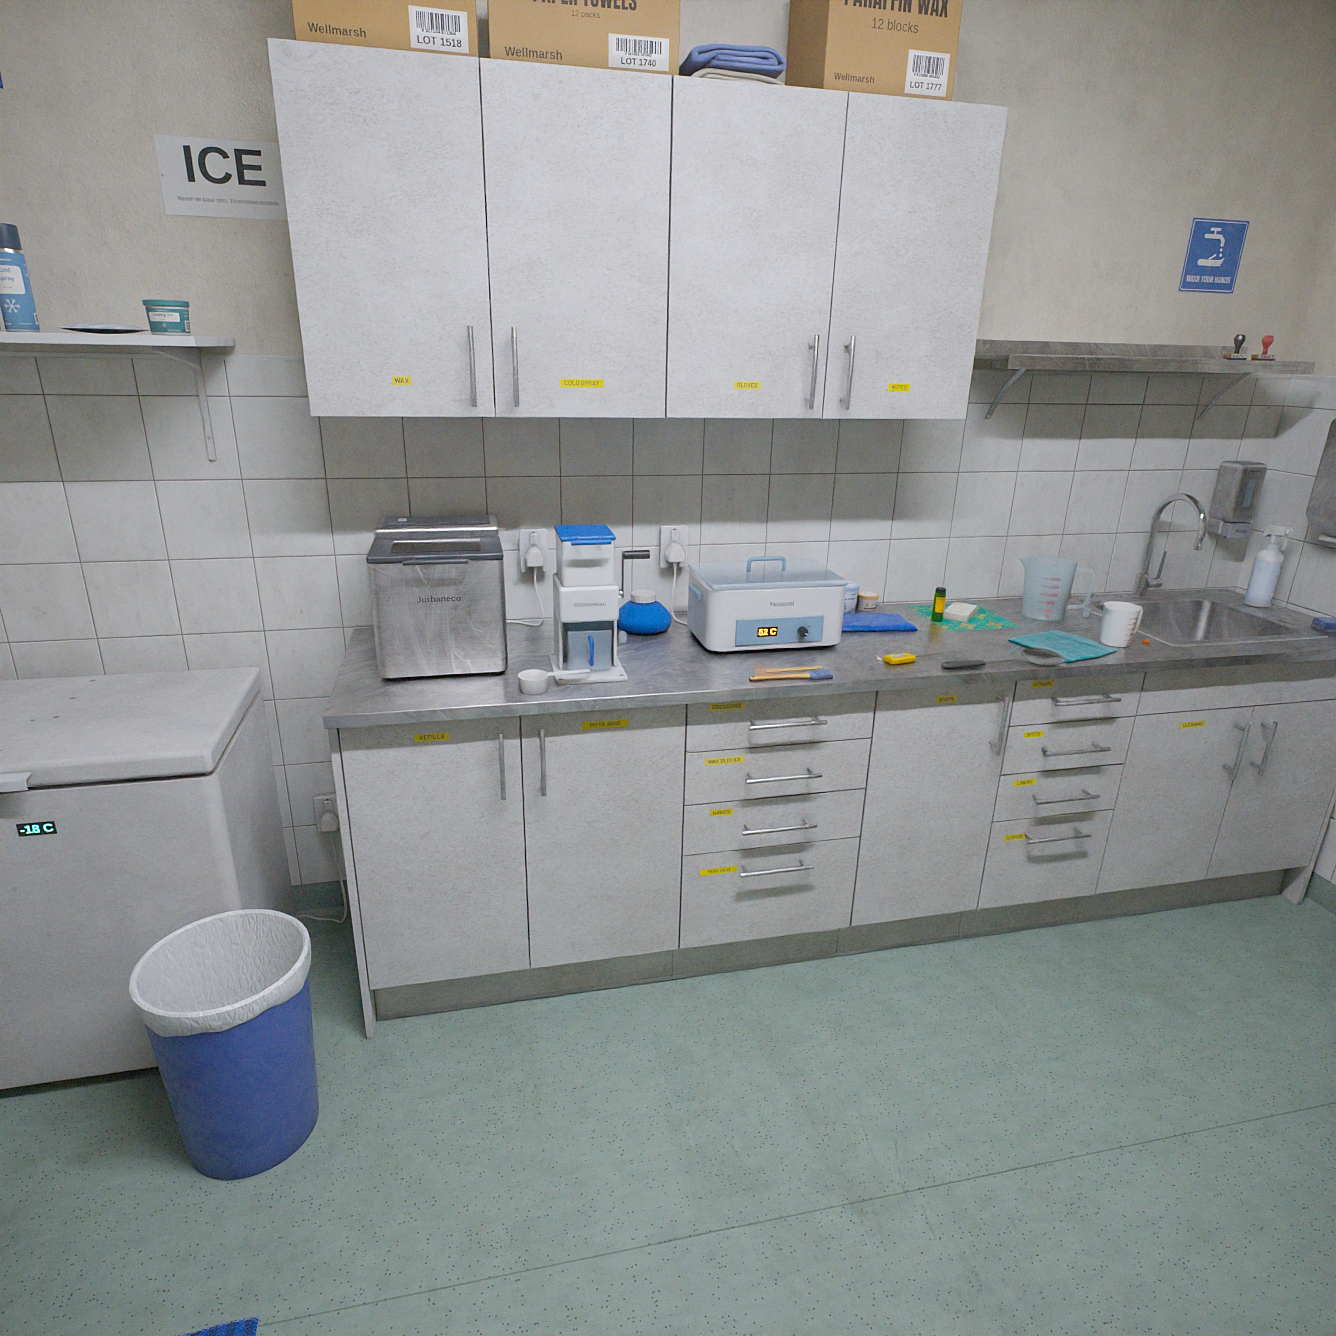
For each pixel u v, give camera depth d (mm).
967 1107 2023
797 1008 2315
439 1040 2182
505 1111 1984
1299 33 2410
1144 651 2346
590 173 1845
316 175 1737
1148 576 2821
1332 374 2652
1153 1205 1799
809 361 2088
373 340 1862
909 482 2609
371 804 1962
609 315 1951
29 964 1874
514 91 1763
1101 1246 1713
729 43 2108
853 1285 1631
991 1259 1684
